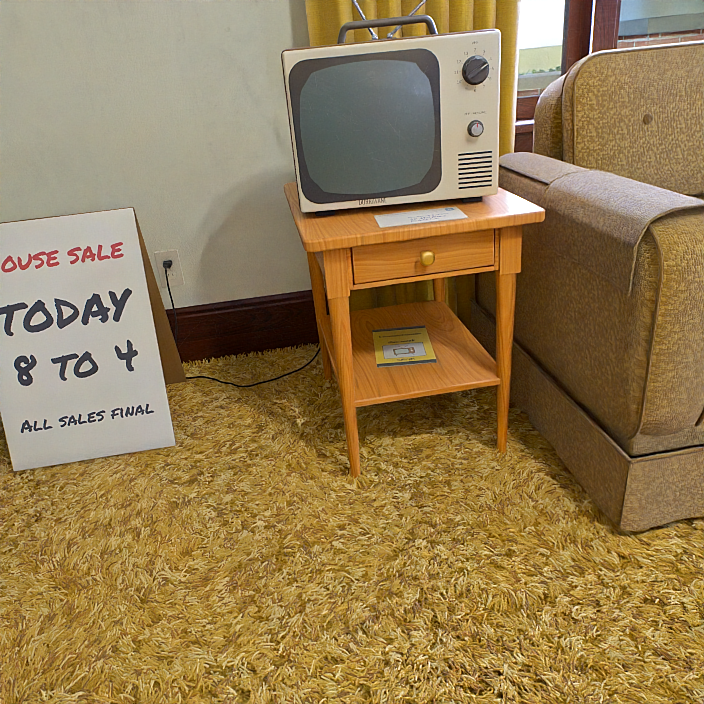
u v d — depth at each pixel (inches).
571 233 45.88
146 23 63.50
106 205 70.34
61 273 58.52
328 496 53.20
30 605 45.08
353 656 38.97
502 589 42.44
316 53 43.32
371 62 43.40
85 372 60.06
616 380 43.46
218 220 73.01
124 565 48.12
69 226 58.02
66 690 38.60
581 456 49.45
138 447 61.71
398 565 45.53
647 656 37.44
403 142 45.72
